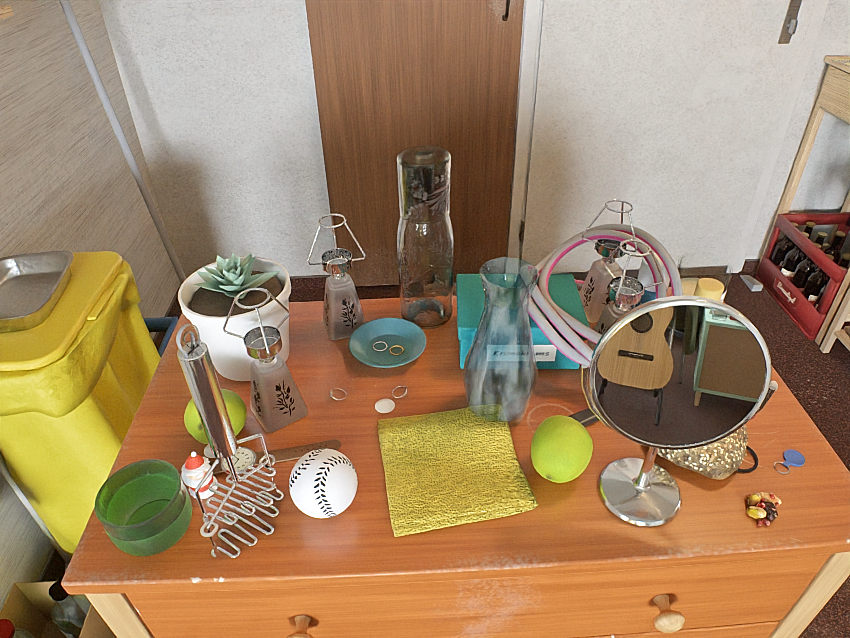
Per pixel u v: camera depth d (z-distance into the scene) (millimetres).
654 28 1812
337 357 820
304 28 1796
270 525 607
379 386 773
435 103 1915
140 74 1852
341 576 566
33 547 1326
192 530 606
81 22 1619
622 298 725
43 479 1135
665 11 1782
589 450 621
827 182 2186
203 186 2093
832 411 1784
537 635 690
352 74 1848
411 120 1945
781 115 2010
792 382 1891
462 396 756
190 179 2075
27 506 1270
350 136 1969
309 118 1966
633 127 2003
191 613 625
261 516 619
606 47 1842
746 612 685
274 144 2014
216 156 2029
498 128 1974
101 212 1714
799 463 655
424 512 612
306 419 729
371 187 2083
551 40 1823
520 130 2010
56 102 1493
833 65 1860
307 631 658
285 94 1914
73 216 1563
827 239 2341
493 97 1911
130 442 702
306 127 1984
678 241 2287
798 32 1830
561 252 827
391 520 605
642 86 1920
